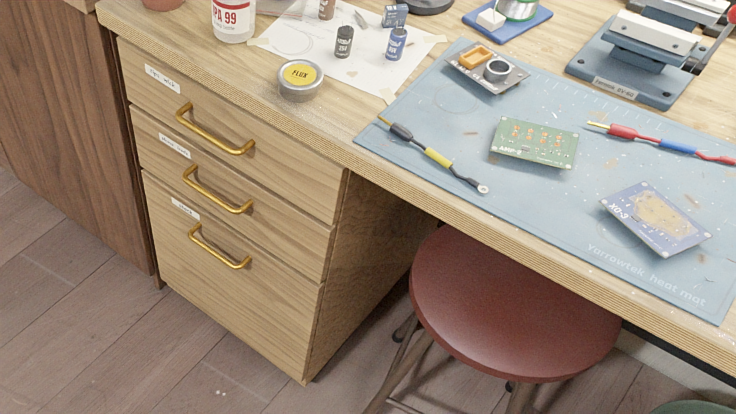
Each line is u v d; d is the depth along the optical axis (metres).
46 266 1.649
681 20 0.804
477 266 1.037
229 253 1.172
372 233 1.104
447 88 0.812
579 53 0.827
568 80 0.816
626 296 0.641
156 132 1.065
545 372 0.940
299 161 0.860
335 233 0.944
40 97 1.282
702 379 1.420
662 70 0.805
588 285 0.660
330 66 0.842
